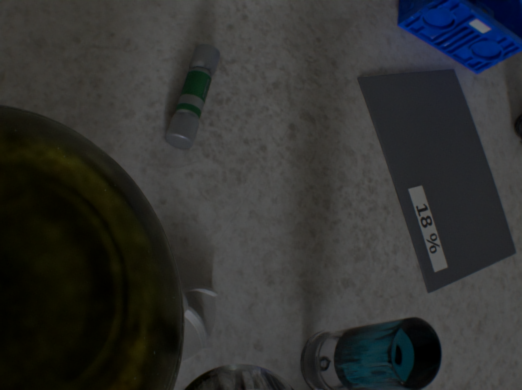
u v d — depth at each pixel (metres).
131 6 0.314
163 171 0.301
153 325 0.153
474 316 0.380
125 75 0.303
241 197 0.319
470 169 0.407
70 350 0.138
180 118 0.299
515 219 0.423
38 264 0.142
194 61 0.313
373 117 0.374
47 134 0.155
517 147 0.444
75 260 0.145
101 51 0.300
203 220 0.305
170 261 0.170
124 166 0.292
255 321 0.305
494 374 0.377
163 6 0.324
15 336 0.134
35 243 0.142
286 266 0.321
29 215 0.142
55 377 0.135
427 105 0.401
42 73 0.282
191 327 0.286
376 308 0.343
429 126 0.397
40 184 0.144
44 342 0.137
